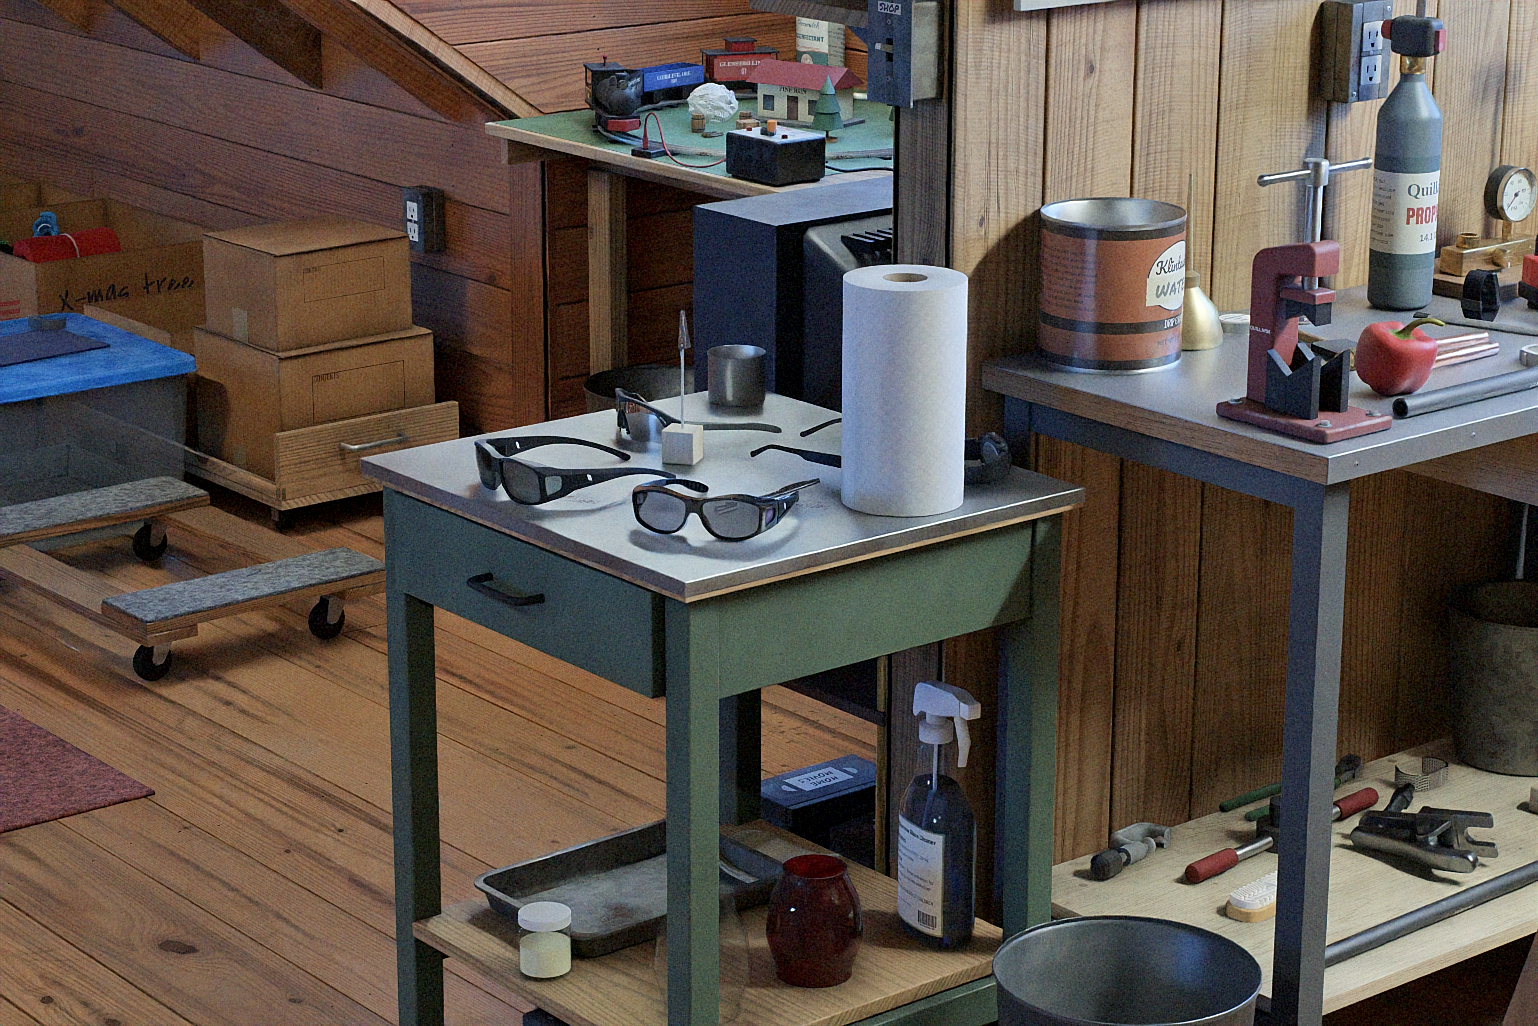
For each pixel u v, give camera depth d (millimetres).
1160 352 3580
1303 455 3285
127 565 5812
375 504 6180
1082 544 3799
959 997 3524
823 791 4205
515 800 4737
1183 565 3916
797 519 3329
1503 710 4095
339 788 4782
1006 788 3544
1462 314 3855
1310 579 3332
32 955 4220
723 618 3197
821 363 3913
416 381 6081
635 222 6073
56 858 4528
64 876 4467
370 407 6030
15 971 4173
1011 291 3641
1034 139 3613
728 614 3200
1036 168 3624
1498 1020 4047
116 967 4185
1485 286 3810
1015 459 3642
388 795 4755
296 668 5286
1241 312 3812
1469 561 4260
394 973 4168
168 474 6375
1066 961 3484
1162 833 3883
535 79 5864
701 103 5760
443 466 3515
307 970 4176
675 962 3280
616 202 5896
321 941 4262
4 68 7488
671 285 6164
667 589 3153
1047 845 3552
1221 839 3918
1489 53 4065
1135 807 3956
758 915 3680
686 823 3224
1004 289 3633
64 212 7002
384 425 6015
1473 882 3796
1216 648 3987
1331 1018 4051
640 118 5849
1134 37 3675
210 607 5187
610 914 3673
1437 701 4282
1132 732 3924
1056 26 3596
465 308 6202
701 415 3722
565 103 5916
